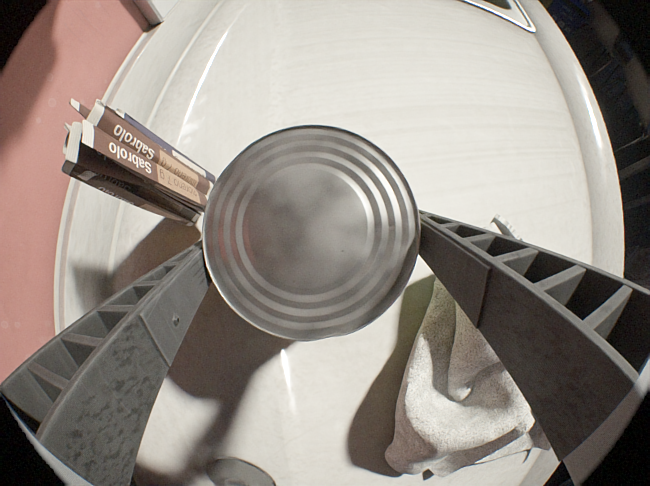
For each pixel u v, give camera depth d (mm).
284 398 172
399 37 212
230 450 165
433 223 80
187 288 72
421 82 202
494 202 184
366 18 219
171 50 203
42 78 72
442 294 164
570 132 189
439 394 151
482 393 138
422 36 212
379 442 161
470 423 115
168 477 157
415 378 143
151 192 129
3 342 52
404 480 151
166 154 118
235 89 211
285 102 205
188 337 182
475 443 102
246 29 226
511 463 140
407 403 135
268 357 177
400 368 171
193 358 179
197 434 168
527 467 133
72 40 82
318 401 170
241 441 166
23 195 89
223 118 207
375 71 206
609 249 166
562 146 187
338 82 206
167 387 176
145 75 182
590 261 168
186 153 205
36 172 100
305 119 202
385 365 172
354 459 159
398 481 151
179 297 66
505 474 137
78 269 150
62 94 102
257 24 226
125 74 158
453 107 197
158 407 173
